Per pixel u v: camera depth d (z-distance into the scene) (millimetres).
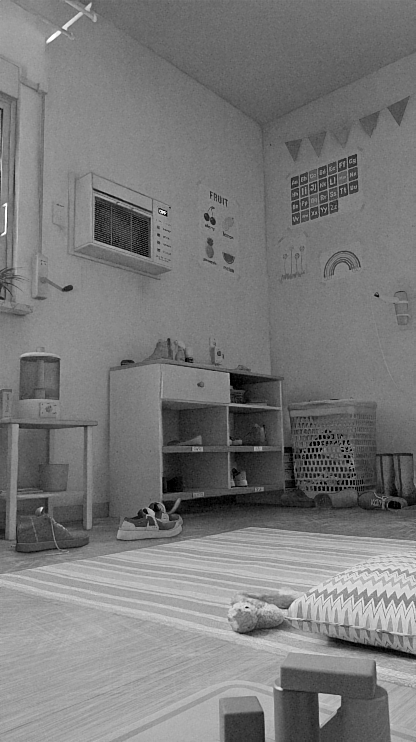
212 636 932
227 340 3734
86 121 3054
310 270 3913
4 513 2469
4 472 2501
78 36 3076
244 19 3259
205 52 3519
